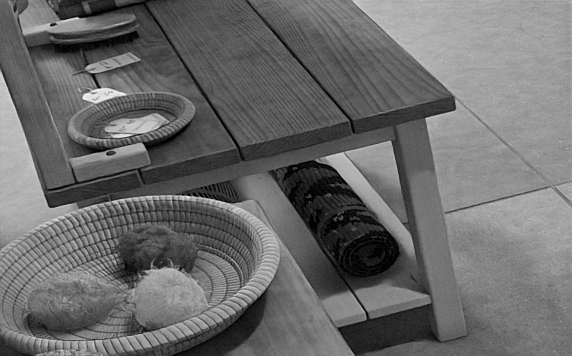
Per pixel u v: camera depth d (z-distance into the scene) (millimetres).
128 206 1364
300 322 1217
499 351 2227
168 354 1189
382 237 2260
